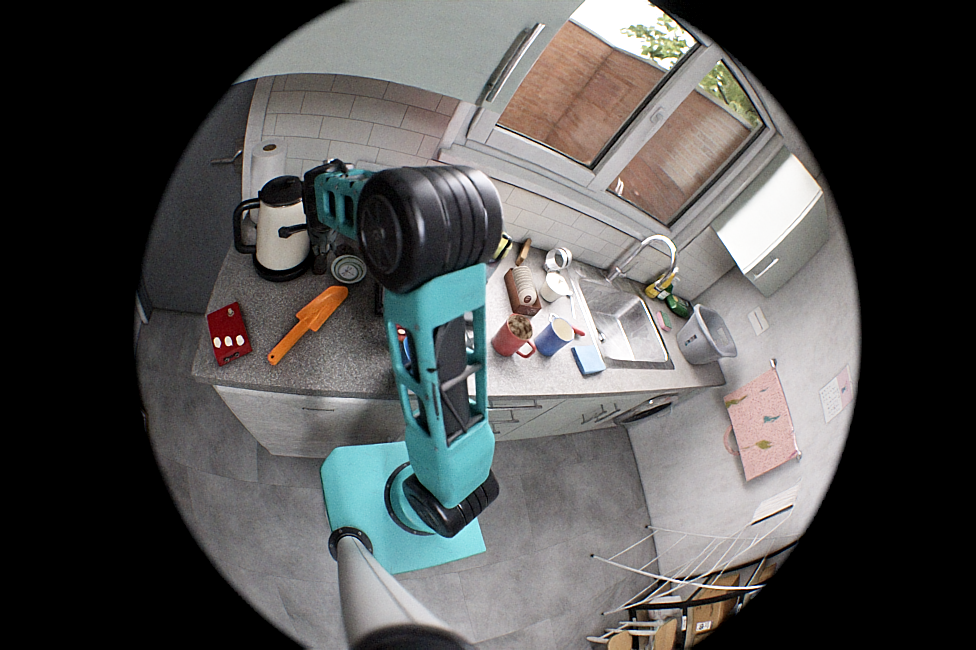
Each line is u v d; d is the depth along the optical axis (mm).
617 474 2006
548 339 894
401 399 328
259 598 629
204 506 742
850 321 747
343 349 654
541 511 1613
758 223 987
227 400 553
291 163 679
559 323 933
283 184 518
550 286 1027
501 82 373
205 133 449
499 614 1164
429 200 197
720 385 1589
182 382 953
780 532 927
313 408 667
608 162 954
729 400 1495
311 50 249
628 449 2180
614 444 2139
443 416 320
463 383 318
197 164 534
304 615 727
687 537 1591
